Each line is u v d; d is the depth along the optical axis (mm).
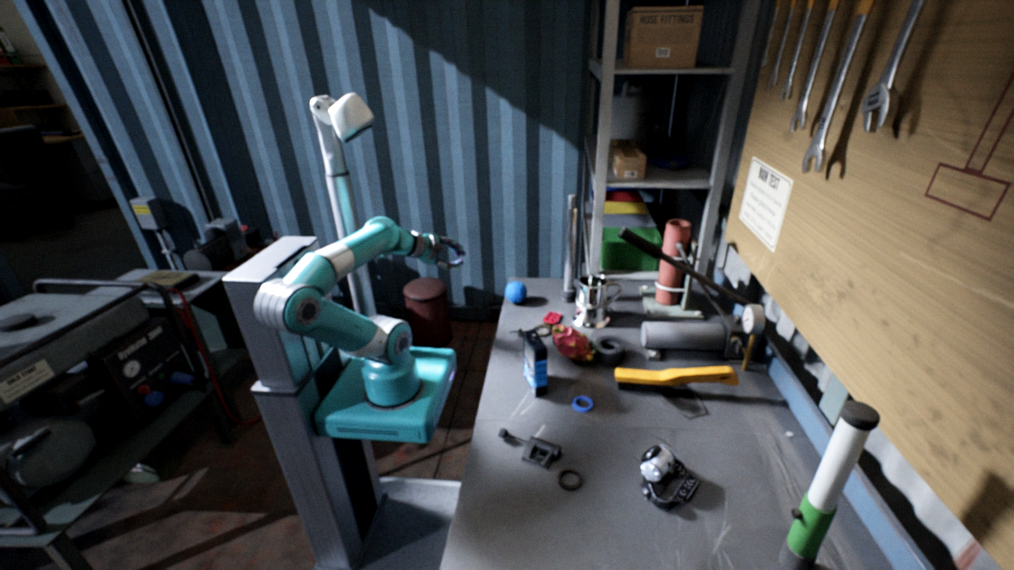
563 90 2301
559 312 1361
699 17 1321
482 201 2612
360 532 1370
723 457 883
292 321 765
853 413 548
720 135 1408
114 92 2480
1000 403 528
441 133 2473
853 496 787
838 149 831
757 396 1033
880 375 708
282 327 766
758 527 756
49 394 1422
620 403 1017
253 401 2326
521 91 2310
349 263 879
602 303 1265
